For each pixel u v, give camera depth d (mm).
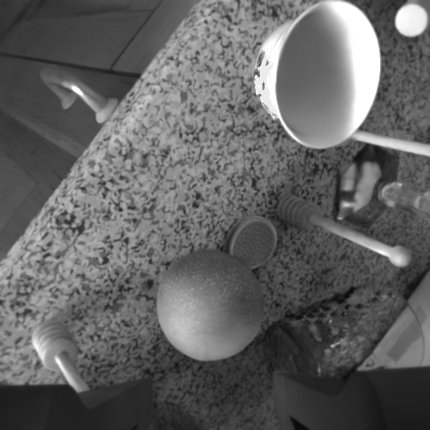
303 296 419
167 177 318
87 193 293
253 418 429
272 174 364
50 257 292
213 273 278
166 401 368
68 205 290
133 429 130
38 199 414
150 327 345
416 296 479
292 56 330
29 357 303
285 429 137
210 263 284
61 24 683
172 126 310
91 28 572
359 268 448
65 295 304
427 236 491
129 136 297
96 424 100
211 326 273
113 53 474
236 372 402
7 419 78
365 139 334
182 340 286
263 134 349
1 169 512
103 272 313
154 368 357
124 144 297
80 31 597
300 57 333
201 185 334
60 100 503
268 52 288
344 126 321
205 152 328
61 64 593
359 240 318
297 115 335
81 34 587
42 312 299
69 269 301
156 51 406
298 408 124
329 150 387
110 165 296
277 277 396
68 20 669
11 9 1044
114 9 582
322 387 112
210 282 274
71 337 293
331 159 391
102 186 297
